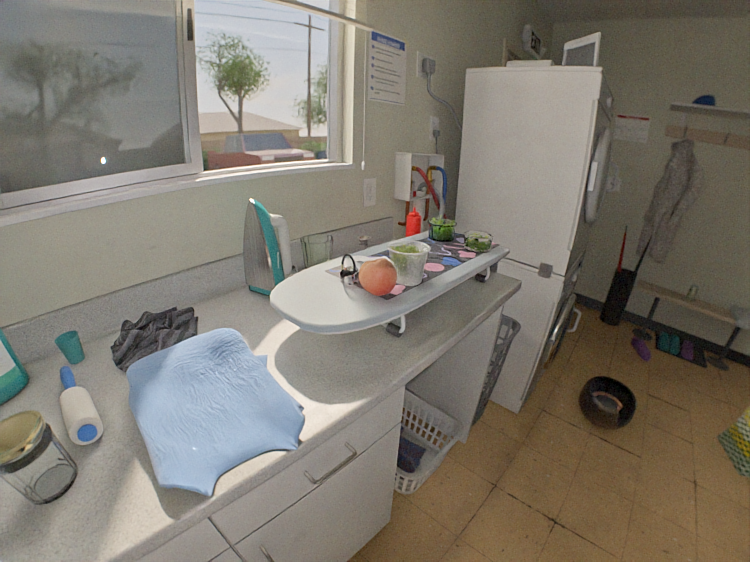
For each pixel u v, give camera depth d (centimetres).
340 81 100.6
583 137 98.7
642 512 98.0
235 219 86.3
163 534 28.9
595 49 91.2
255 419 45.5
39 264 50.8
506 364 154.1
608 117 119.7
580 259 151.3
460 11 123.7
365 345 68.3
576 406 160.7
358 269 71.9
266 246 78.9
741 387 158.0
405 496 117.2
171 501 32.3
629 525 94.2
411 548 96.4
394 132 121.4
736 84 139.9
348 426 56.2
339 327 56.5
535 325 136.9
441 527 104.0
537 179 117.0
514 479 122.2
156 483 34.2
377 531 93.2
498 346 121.8
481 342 119.5
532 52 183.8
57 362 52.8
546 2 177.7
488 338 116.7
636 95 189.4
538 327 136.1
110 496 30.9
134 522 28.6
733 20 127.5
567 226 114.2
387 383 57.4
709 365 183.5
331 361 62.9
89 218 56.7
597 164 102.4
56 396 44.4
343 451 57.9
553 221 117.8
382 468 74.9
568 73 93.5
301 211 102.7
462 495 116.9
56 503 28.0
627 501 103.9
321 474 55.0
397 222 141.4
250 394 49.2
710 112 151.7
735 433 111.8
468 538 99.1
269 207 93.4
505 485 119.8
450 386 138.2
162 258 73.4
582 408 146.9
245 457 40.0
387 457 74.5
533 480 120.7
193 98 69.5
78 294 59.0
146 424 38.1
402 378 60.0
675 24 151.6
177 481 32.3
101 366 54.0
